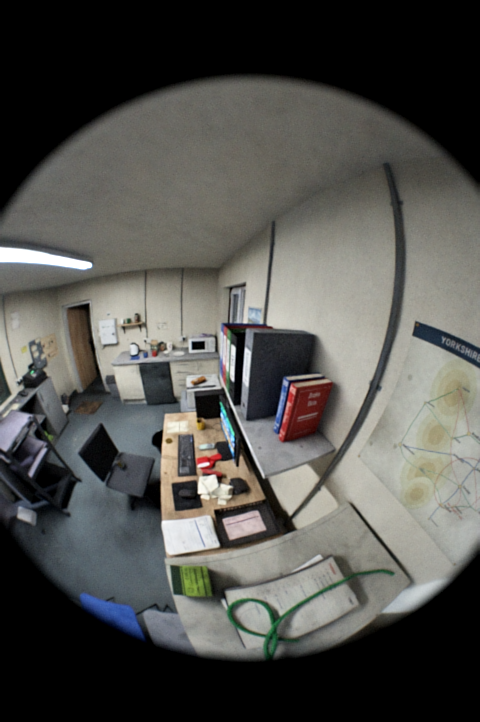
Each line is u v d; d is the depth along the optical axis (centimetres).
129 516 96.5
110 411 236.9
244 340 65.2
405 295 27.5
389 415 34.5
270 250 87.5
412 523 17.0
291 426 54.7
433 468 18.5
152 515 107.7
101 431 107.1
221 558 24.8
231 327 86.9
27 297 82.8
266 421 67.6
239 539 62.8
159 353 275.8
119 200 36.1
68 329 212.3
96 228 52.0
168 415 160.6
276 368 61.8
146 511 109.6
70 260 70.1
